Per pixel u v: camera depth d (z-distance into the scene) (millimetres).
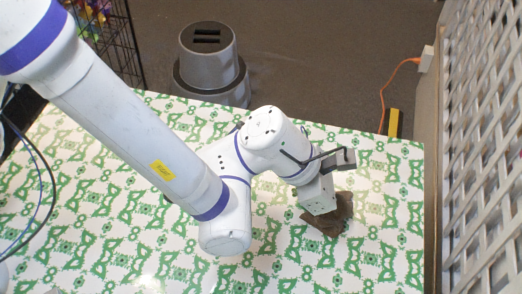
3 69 525
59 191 1171
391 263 1072
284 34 2823
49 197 1158
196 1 3021
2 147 1029
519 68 1080
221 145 926
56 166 1221
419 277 1052
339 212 1107
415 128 2291
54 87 562
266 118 877
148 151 674
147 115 665
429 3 3095
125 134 641
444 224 1405
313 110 2410
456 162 1563
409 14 3004
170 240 1092
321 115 2389
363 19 2951
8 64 517
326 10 3003
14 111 2153
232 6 2998
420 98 2334
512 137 1021
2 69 525
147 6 2967
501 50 1343
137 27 2820
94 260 1053
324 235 1114
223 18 2909
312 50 2731
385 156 1280
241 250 853
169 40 2749
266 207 1160
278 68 2617
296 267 1058
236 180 882
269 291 1020
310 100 2458
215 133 1314
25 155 1241
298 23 2901
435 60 2043
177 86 2223
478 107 1424
